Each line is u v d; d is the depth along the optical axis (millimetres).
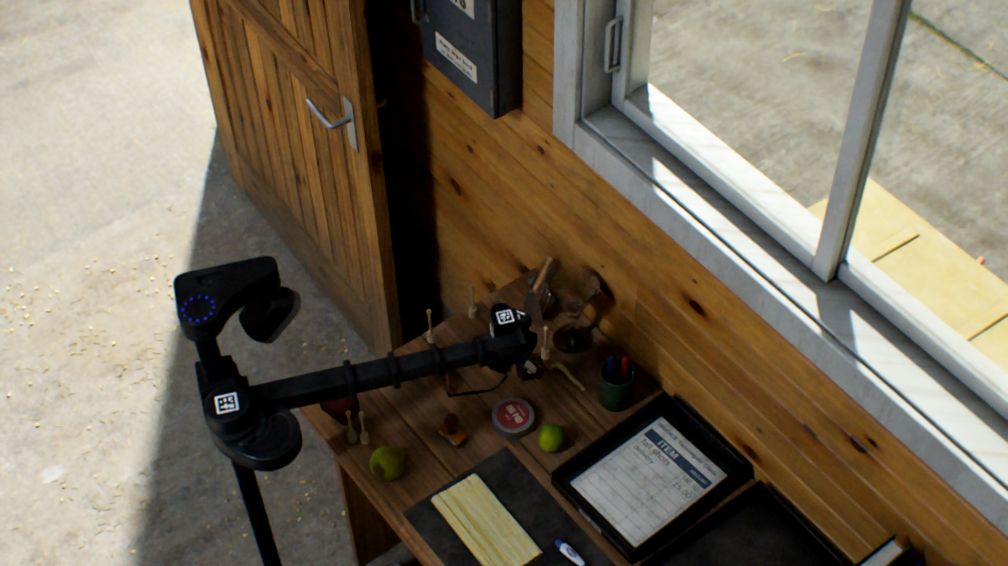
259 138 4135
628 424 3025
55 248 4462
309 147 3749
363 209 3572
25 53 5107
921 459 2377
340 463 3043
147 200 4590
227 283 2487
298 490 3848
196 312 2444
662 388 3122
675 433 3031
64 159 4730
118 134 4802
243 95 4068
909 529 2549
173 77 4987
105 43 5126
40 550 3741
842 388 2478
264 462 2524
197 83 4962
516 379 3147
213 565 3701
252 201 4529
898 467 2482
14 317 4279
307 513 3799
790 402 2689
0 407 4056
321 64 3351
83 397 4073
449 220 3682
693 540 2861
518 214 3307
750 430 2876
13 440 3979
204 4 3951
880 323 2461
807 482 2782
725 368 2837
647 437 3027
